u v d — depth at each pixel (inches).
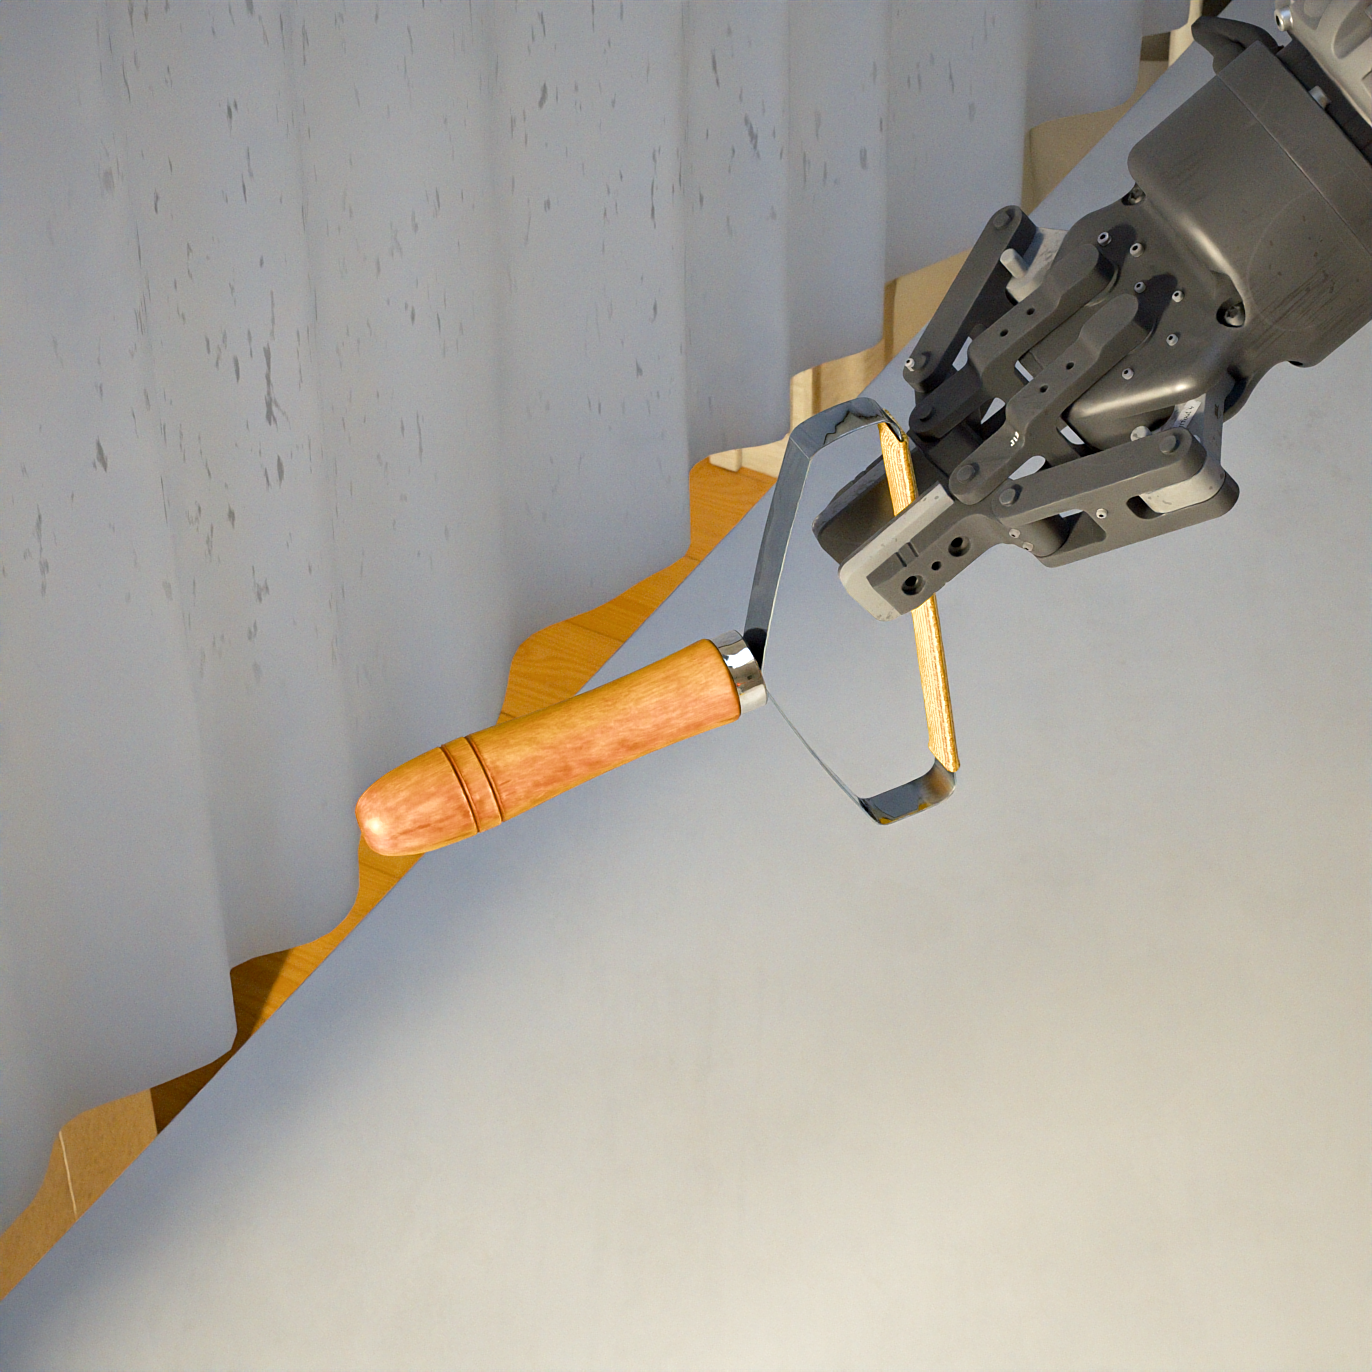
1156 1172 43.94
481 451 48.04
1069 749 50.45
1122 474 34.28
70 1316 42.48
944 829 49.15
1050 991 46.54
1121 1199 43.60
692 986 46.77
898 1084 45.25
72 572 40.54
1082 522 35.42
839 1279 42.67
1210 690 51.44
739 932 47.58
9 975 42.00
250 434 42.61
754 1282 42.66
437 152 44.47
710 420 56.03
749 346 55.41
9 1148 43.09
